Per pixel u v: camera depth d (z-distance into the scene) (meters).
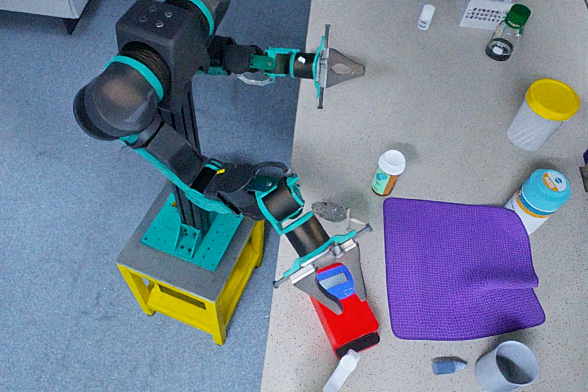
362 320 0.848
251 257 1.769
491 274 0.950
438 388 0.844
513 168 1.124
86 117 0.755
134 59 0.776
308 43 1.305
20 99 2.281
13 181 2.037
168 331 1.749
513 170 1.121
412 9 1.421
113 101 0.732
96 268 1.857
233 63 1.077
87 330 1.729
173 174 0.841
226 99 2.380
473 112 1.212
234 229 1.451
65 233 1.927
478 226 1.027
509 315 0.924
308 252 0.716
